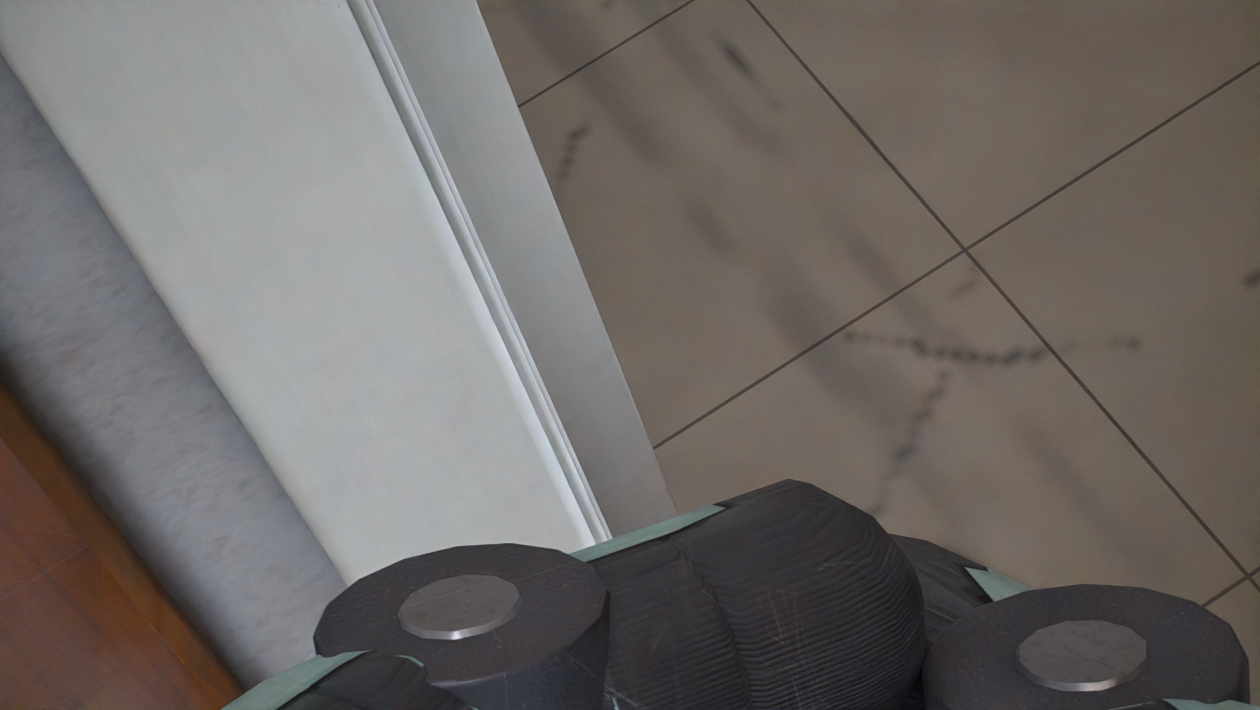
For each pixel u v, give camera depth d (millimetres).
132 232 473
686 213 1864
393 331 532
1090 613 206
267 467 573
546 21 1979
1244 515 1662
